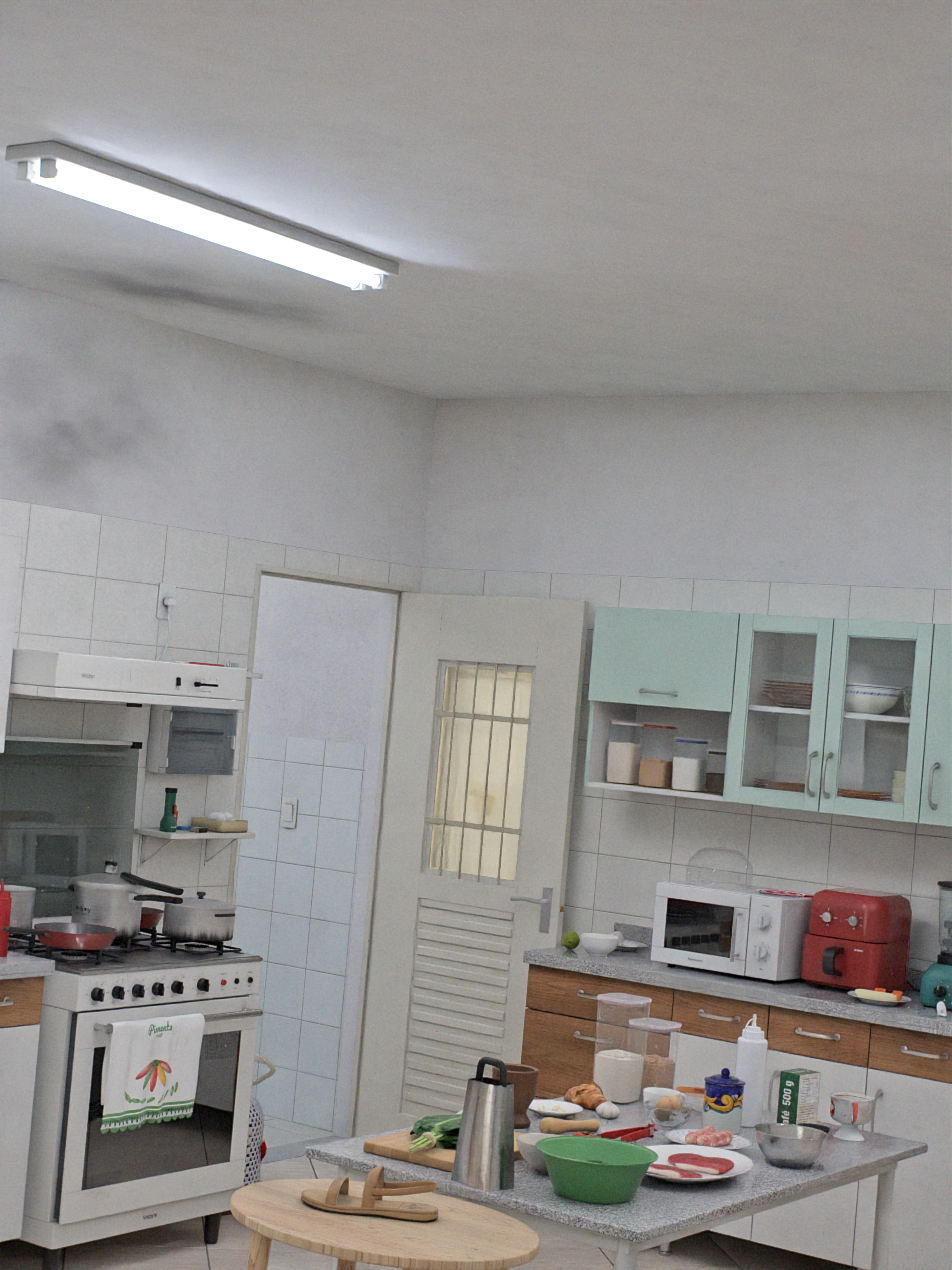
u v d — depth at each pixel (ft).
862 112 12.597
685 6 10.975
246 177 15.562
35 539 21.181
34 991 18.975
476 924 25.056
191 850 23.278
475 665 25.408
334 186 15.610
